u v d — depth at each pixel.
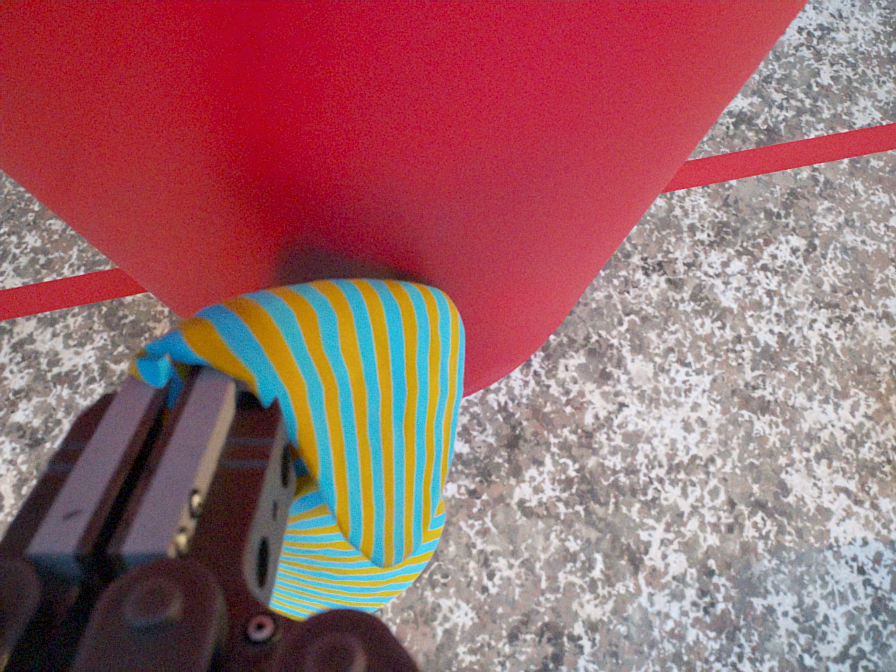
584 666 0.292
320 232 0.129
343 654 0.059
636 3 0.085
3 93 0.097
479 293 0.179
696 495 0.320
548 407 0.333
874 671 0.294
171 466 0.081
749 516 0.317
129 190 0.120
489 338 0.232
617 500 0.318
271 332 0.105
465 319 0.199
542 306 0.225
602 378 0.340
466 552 0.308
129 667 0.060
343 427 0.113
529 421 0.331
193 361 0.095
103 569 0.074
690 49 0.104
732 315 0.354
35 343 0.339
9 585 0.066
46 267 0.354
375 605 0.240
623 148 0.128
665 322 0.351
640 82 0.106
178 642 0.061
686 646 0.296
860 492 0.322
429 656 0.292
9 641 0.062
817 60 0.418
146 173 0.112
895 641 0.298
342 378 0.116
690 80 0.115
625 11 0.086
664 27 0.094
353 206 0.119
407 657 0.060
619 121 0.116
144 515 0.075
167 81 0.086
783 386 0.340
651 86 0.109
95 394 0.330
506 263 0.163
